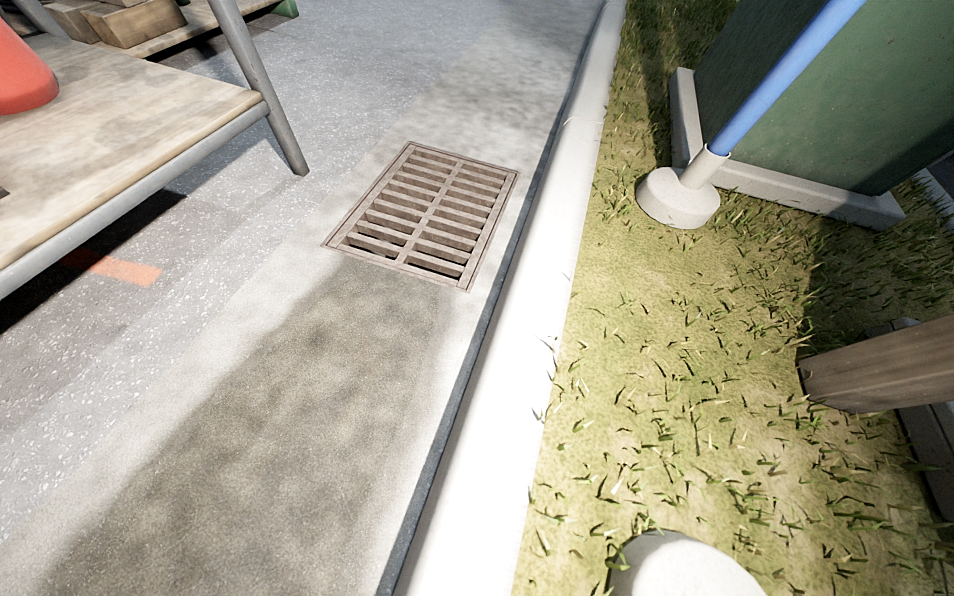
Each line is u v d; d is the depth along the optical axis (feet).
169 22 3.775
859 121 2.368
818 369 1.845
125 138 1.999
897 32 1.964
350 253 2.706
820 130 2.483
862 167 2.600
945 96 2.128
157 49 3.638
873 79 2.164
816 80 2.254
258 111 2.462
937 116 2.219
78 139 1.950
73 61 2.404
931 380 1.403
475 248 2.884
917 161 2.460
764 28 2.577
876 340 1.618
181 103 2.257
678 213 2.469
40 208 1.644
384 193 3.173
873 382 1.571
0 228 1.555
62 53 2.447
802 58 1.717
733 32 3.124
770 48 2.394
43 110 2.063
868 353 1.633
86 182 1.771
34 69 2.002
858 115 2.341
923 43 1.969
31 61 1.993
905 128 2.322
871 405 1.700
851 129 2.420
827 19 1.584
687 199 2.461
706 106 3.154
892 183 2.629
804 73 2.243
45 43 2.499
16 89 1.947
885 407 1.676
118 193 1.821
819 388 1.805
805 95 2.338
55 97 2.148
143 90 2.295
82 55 2.461
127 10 3.398
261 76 2.375
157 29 3.687
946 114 2.198
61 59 2.402
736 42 2.985
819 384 1.812
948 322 1.384
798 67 1.752
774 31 2.419
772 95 1.883
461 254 2.833
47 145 1.895
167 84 2.367
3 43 1.860
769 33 2.478
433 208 3.123
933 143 2.344
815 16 1.624
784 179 2.766
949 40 1.929
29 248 1.560
